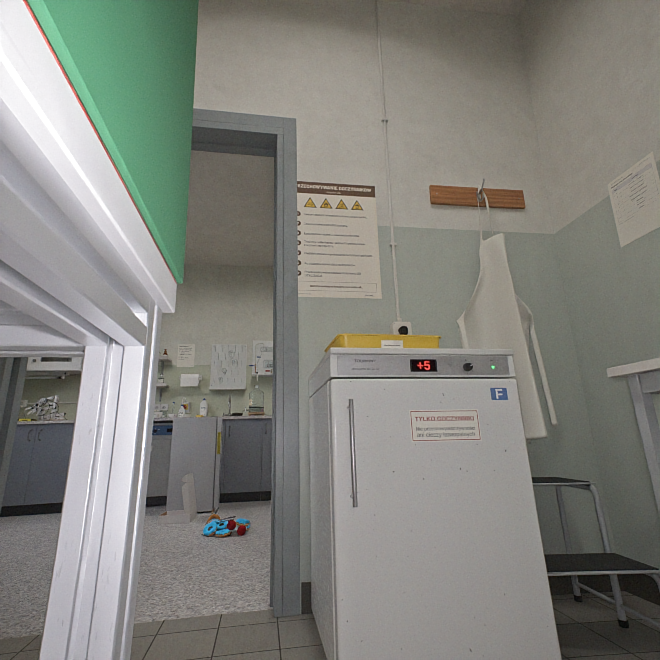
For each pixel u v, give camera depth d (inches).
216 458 157.52
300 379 69.51
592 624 56.44
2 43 5.99
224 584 74.43
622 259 69.12
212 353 214.25
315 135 82.55
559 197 83.73
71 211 8.88
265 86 83.73
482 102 91.06
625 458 68.16
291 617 59.69
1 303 14.23
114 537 12.95
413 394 45.60
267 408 211.64
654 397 63.38
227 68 83.45
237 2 87.98
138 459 13.96
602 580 68.17
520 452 45.71
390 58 90.40
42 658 11.98
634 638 52.78
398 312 74.67
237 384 212.06
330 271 75.40
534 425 65.85
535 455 72.19
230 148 83.68
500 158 87.88
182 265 17.57
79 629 12.62
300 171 79.93
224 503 175.27
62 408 197.85
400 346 50.61
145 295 14.40
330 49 88.59
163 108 14.14
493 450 45.31
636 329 66.39
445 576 41.29
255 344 217.47
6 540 120.45
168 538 112.88
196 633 55.87
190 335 215.44
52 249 8.10
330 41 89.13
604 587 67.94
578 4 80.77
